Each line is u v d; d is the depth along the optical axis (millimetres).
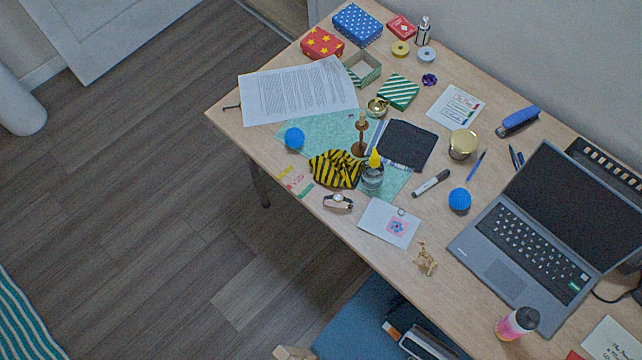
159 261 2093
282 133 1484
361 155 1431
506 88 1532
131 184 2269
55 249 2137
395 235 1322
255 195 2217
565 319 1208
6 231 2186
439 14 1561
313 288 2012
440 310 1230
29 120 2349
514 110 1493
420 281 1266
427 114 1497
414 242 1314
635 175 1313
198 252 2104
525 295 1223
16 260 2121
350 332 1482
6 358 1928
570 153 1414
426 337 1371
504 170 1402
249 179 2255
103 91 2523
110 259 2106
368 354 1451
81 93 2524
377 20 1683
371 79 1544
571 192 1184
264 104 1540
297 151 1457
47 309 2018
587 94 1351
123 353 1926
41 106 2426
